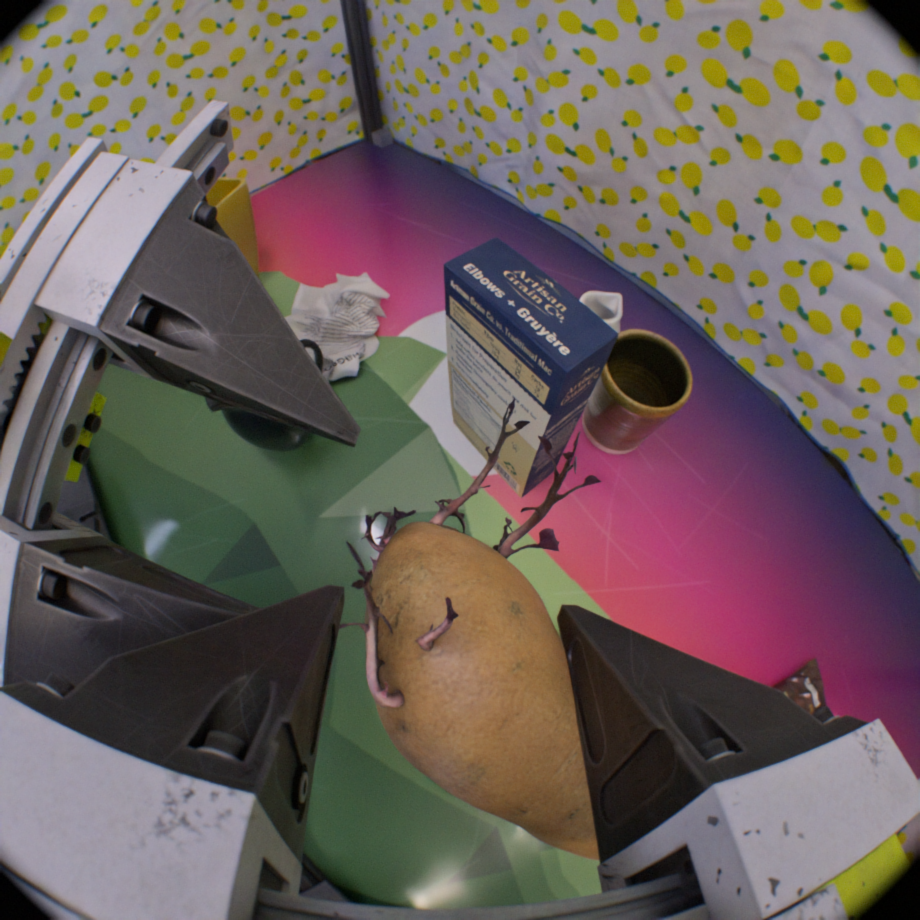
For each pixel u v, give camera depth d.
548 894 0.251
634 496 0.401
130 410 0.463
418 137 0.626
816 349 0.354
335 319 0.444
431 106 0.550
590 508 0.398
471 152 0.578
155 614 0.073
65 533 0.076
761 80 0.215
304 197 0.617
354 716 0.329
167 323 0.079
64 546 0.068
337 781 0.304
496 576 0.100
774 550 0.370
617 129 0.374
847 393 0.341
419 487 0.412
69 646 0.061
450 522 0.397
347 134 0.667
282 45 0.447
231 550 0.390
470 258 0.246
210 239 0.080
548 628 0.096
